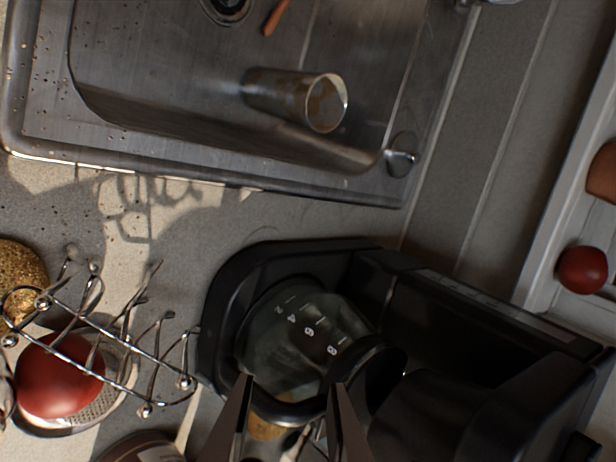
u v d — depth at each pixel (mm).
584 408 403
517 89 613
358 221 632
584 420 434
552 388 336
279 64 677
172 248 443
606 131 565
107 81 524
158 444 481
